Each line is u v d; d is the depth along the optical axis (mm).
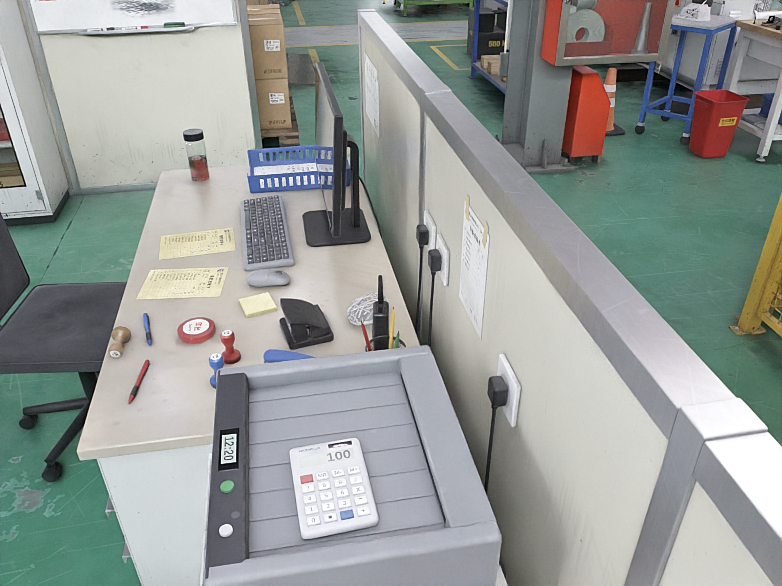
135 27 3567
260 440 973
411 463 933
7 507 2031
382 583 798
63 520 1990
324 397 1053
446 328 1456
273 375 1065
